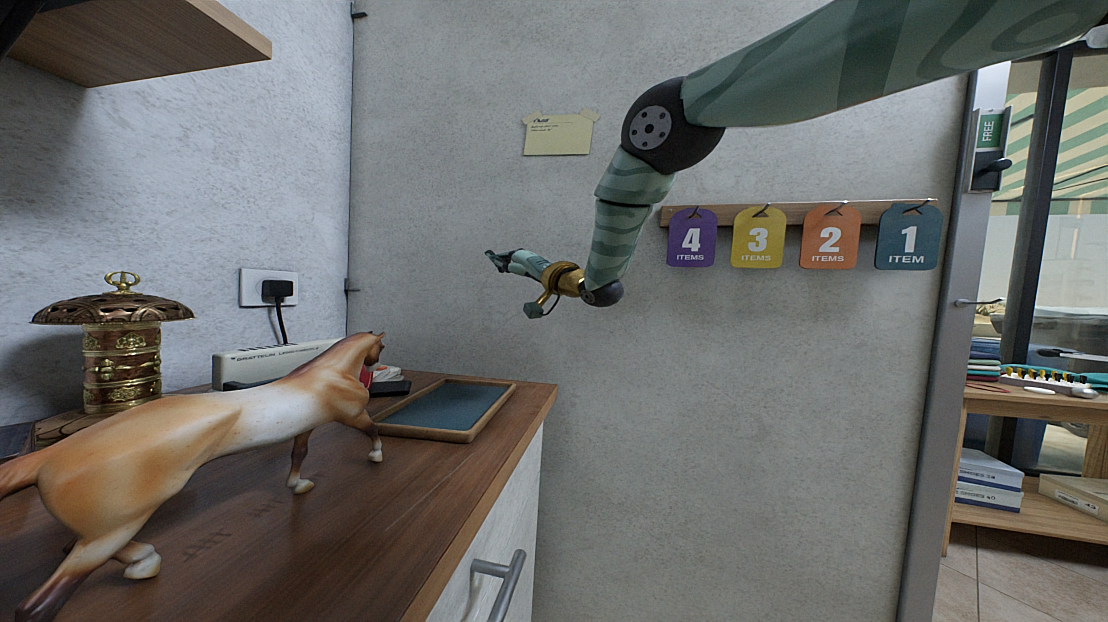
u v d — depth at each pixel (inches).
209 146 16.65
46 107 11.92
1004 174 92.53
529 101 21.86
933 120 17.14
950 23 4.25
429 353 24.42
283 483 8.76
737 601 20.39
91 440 4.62
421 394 15.79
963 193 16.72
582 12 20.84
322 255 23.45
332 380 8.10
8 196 11.31
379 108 24.41
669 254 19.03
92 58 11.01
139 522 4.81
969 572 35.15
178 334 16.00
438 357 24.27
